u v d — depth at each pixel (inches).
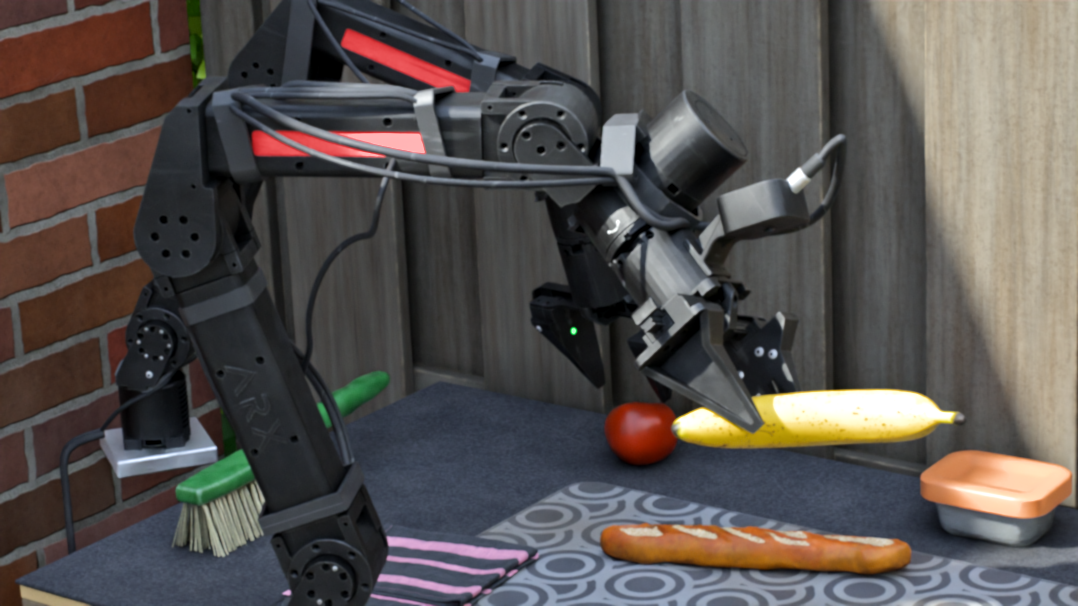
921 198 92.34
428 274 106.39
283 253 110.72
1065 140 87.16
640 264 70.42
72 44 103.71
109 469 108.55
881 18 91.42
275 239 110.41
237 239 74.34
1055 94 86.94
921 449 95.01
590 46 97.42
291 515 74.58
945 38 88.75
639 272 70.44
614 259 71.32
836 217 94.56
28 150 102.65
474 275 105.01
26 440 104.67
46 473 105.78
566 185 68.86
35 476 105.33
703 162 70.10
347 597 74.71
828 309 94.62
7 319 103.00
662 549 86.34
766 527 89.18
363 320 107.34
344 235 106.74
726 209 69.44
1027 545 87.03
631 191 69.67
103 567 88.81
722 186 95.50
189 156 71.35
